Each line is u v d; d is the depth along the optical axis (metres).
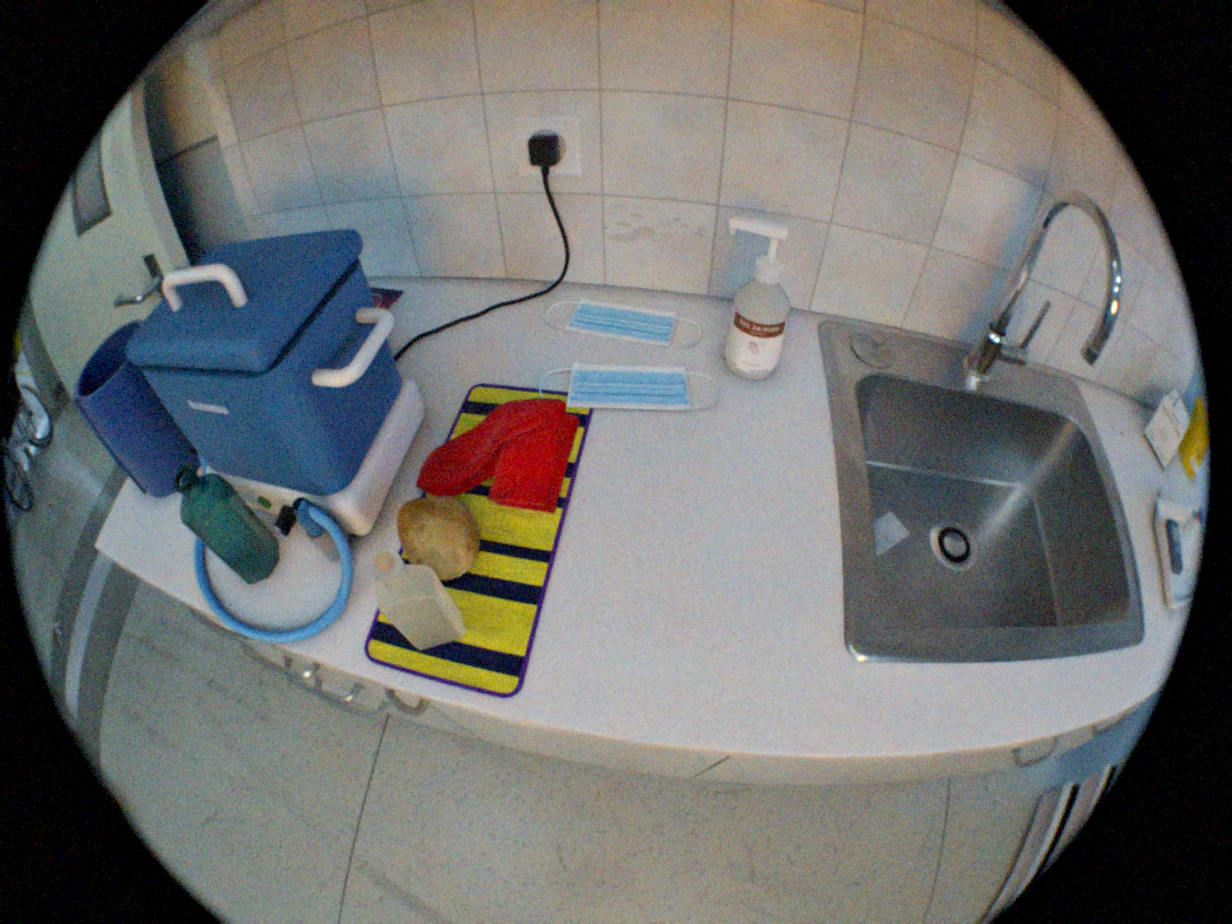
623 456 0.585
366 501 0.498
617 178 0.638
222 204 0.725
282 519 0.481
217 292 0.374
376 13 0.461
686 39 0.472
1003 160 0.466
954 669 0.418
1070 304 0.582
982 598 0.629
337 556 0.501
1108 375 0.642
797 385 0.648
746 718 0.412
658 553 0.513
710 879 0.961
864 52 0.428
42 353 1.826
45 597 1.266
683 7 0.439
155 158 0.621
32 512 1.555
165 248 0.637
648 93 0.537
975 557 0.669
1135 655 0.369
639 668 0.444
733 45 0.467
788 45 0.450
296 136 0.615
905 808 1.010
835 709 0.410
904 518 0.719
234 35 0.441
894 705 0.405
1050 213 0.428
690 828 1.049
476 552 0.487
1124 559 0.458
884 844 0.957
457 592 0.487
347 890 0.897
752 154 0.575
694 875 0.971
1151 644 0.366
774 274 0.549
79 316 0.804
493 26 0.483
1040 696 0.381
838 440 0.588
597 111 0.566
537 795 1.109
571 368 0.666
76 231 0.575
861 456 0.575
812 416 0.616
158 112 0.531
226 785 1.026
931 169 0.519
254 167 0.658
